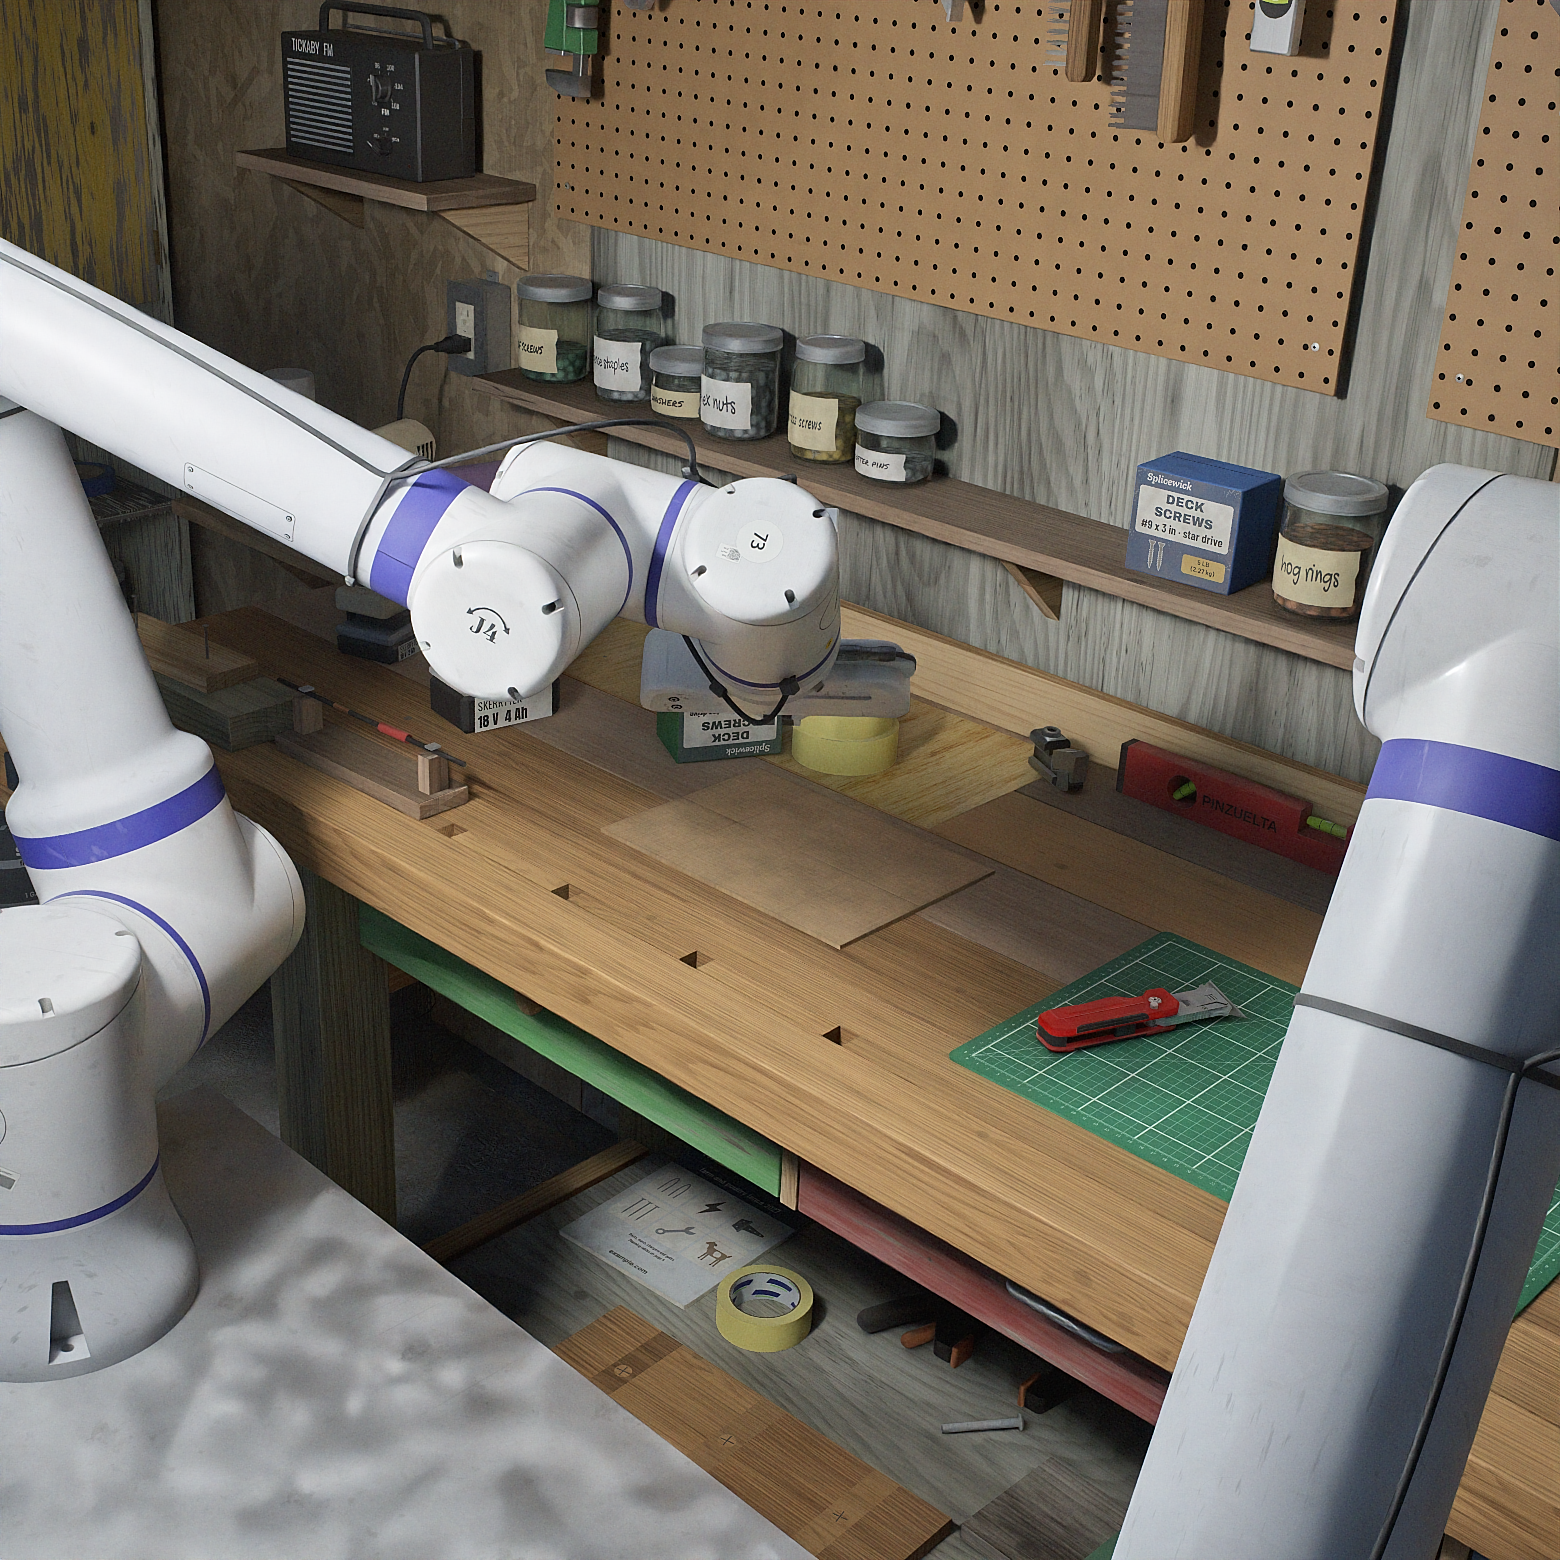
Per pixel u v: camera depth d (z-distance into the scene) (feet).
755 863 6.149
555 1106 10.102
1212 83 6.129
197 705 6.771
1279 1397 2.615
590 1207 8.207
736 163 7.513
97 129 9.687
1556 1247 4.634
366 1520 4.431
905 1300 7.646
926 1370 7.430
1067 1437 7.152
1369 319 6.069
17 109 9.382
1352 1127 2.647
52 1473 4.511
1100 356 6.748
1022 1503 6.772
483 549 3.953
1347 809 6.343
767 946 5.724
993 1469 6.995
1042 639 7.233
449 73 8.202
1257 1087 5.176
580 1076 6.317
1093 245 6.566
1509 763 2.654
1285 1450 2.598
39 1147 4.596
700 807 6.481
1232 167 6.159
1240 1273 2.708
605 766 6.760
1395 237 5.946
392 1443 4.643
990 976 5.632
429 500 4.085
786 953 5.696
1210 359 6.387
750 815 6.445
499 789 6.562
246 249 9.922
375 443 4.140
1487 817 2.651
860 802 6.612
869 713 5.100
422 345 9.187
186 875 5.082
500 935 5.823
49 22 9.361
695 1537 4.432
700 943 5.721
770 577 4.317
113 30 9.590
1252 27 5.788
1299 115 5.968
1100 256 6.559
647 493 4.429
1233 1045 5.352
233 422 4.083
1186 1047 5.332
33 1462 4.538
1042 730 6.834
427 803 6.329
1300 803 6.343
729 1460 6.886
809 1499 6.743
